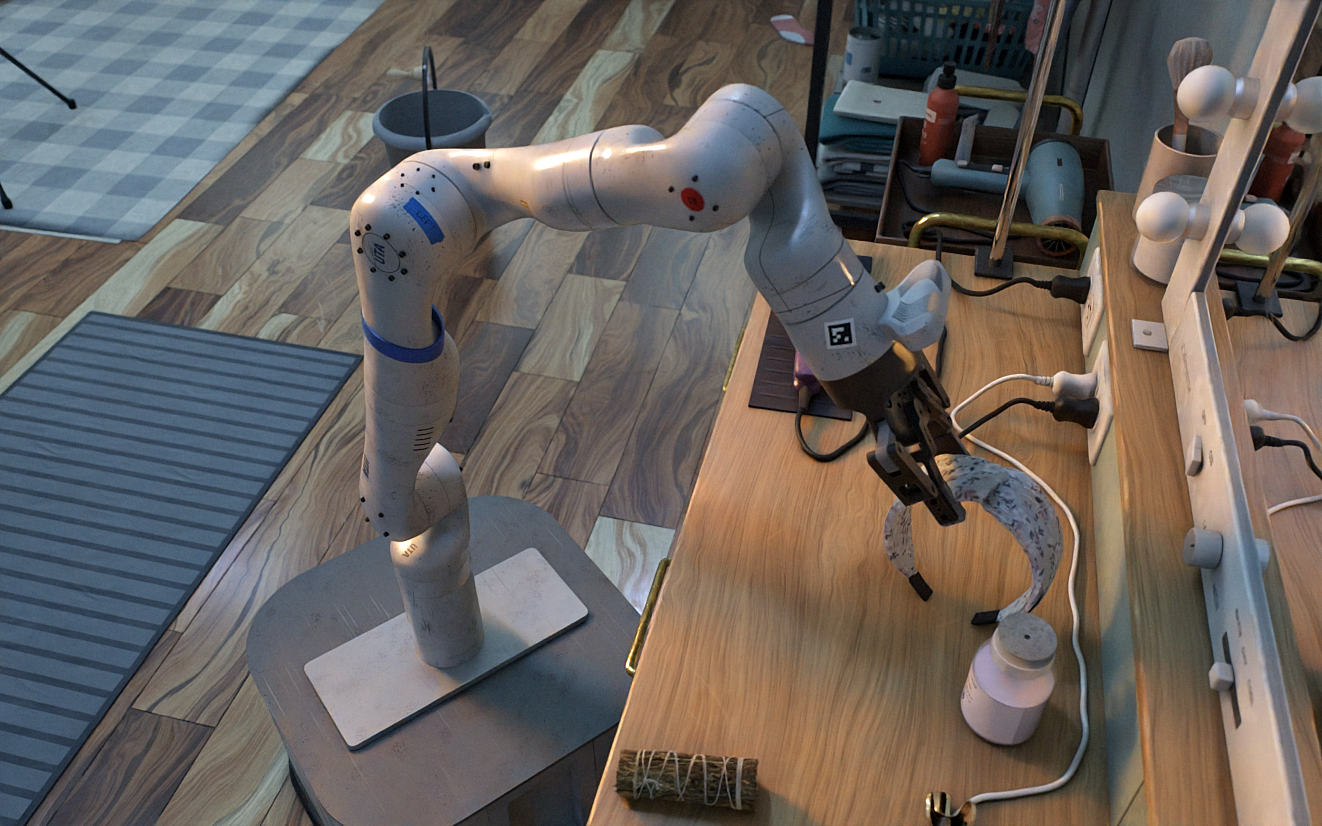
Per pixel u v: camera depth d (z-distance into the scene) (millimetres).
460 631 1376
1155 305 1062
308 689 1399
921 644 895
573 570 1547
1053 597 932
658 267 2638
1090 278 1179
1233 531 756
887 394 775
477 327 2456
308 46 3559
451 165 903
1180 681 742
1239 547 740
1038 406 1041
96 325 2447
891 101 2519
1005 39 2872
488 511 1630
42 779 1627
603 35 3647
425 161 900
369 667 1412
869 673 874
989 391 1132
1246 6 1307
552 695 1394
